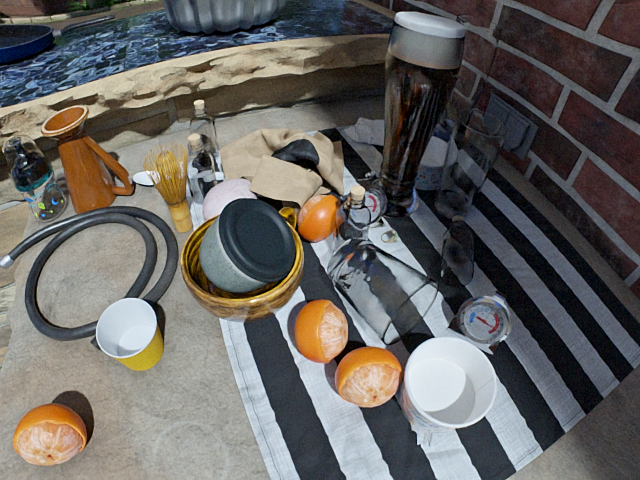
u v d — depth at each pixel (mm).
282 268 350
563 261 465
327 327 324
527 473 282
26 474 251
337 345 328
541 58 475
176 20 540
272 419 316
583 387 339
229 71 522
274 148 501
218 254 330
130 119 567
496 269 449
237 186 438
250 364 352
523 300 418
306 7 728
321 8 726
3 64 529
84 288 393
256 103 652
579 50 411
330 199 429
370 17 692
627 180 408
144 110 563
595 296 425
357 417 322
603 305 415
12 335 340
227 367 348
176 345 359
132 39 587
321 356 324
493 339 356
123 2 5876
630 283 440
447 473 286
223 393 330
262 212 369
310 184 447
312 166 564
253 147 510
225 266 331
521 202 543
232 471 281
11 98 428
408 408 308
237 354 358
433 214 509
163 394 322
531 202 547
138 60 500
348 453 299
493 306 346
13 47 516
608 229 460
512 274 444
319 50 556
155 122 593
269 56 547
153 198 503
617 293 431
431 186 537
